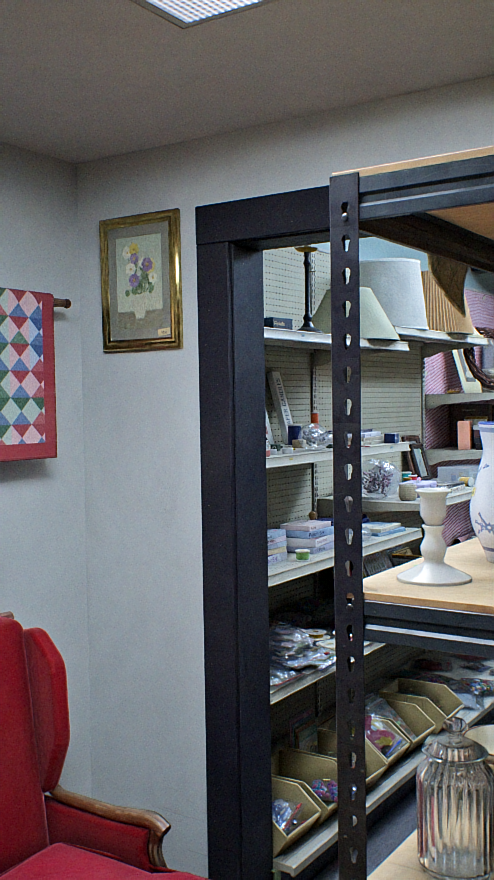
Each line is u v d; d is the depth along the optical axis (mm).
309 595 4088
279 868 2842
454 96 2255
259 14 1835
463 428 5050
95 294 2916
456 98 2253
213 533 2684
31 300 2653
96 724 2998
